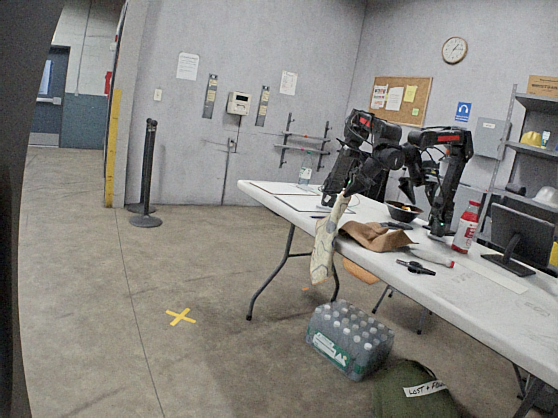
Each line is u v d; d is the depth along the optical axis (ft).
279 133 12.777
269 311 5.974
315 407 3.829
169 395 3.550
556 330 1.984
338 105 13.865
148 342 4.407
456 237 3.686
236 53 10.709
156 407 3.314
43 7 0.340
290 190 5.363
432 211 4.013
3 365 0.461
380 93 12.349
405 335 5.848
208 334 4.940
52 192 9.957
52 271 5.473
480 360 5.220
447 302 2.273
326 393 4.114
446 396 3.428
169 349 4.380
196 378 3.952
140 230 8.485
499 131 8.184
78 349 3.830
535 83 6.498
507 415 3.803
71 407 2.906
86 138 19.734
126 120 9.123
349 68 13.507
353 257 3.133
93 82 18.745
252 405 3.695
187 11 9.285
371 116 3.259
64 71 17.791
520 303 2.420
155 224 8.965
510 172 8.182
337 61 13.054
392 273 2.719
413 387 3.563
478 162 9.061
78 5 16.306
